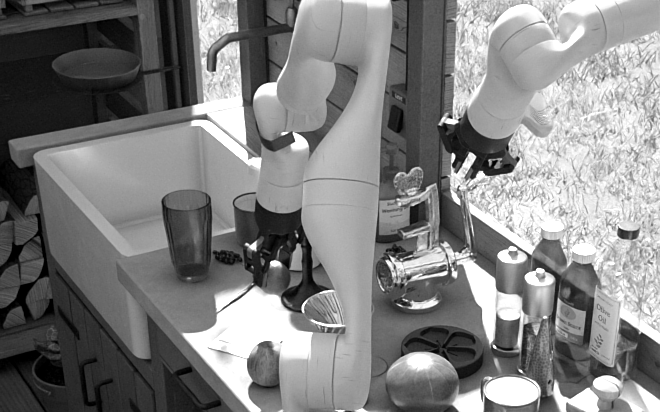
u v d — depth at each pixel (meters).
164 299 2.325
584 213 5.316
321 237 1.568
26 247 3.693
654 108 6.207
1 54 3.787
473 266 2.446
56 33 3.842
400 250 2.475
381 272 2.290
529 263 2.351
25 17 3.317
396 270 2.239
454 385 2.010
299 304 2.300
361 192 1.568
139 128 2.971
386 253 2.261
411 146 2.495
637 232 1.987
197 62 4.083
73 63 3.144
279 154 1.929
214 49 2.654
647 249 5.102
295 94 1.772
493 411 1.940
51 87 3.907
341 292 1.574
